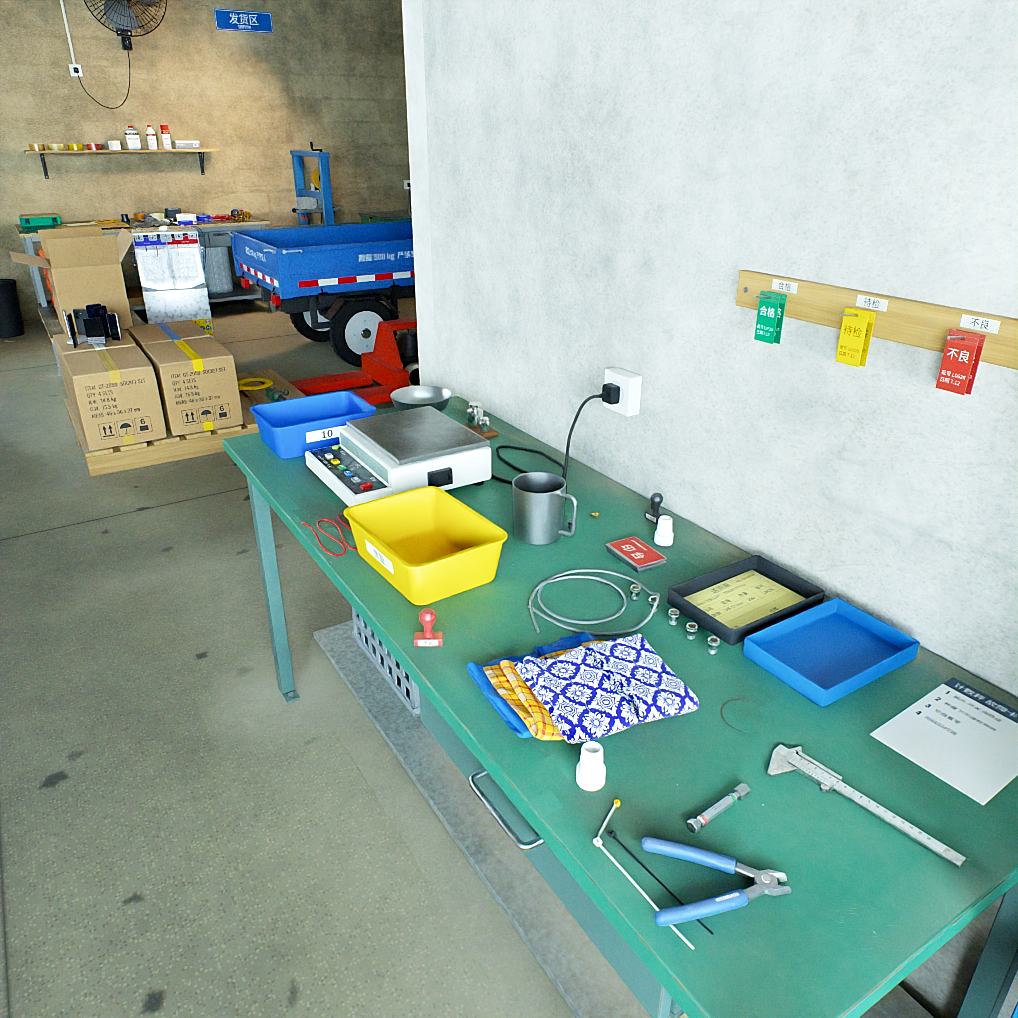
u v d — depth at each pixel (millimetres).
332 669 2461
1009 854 876
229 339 6305
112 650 2548
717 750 1021
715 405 1493
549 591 1371
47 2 6183
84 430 3750
